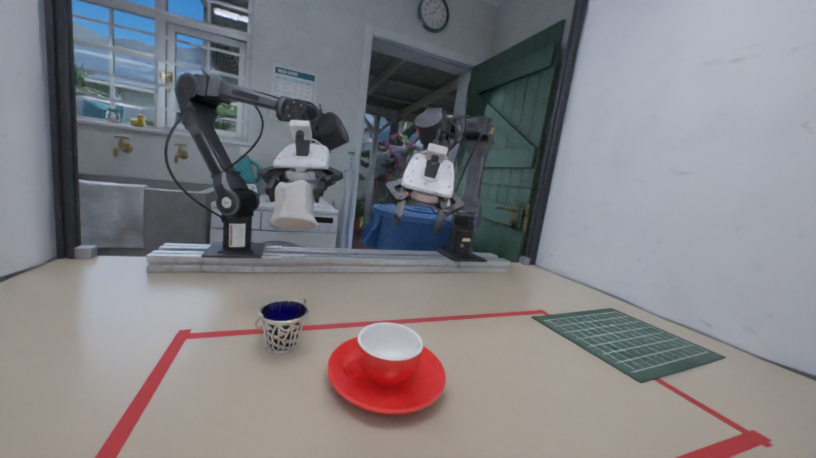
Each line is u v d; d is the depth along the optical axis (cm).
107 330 44.0
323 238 159.5
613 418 38.9
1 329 41.4
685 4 78.0
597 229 97.5
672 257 76.9
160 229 137.7
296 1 186.0
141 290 57.4
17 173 57.3
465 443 32.3
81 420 29.5
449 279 86.8
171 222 138.8
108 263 68.2
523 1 210.6
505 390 41.7
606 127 96.5
